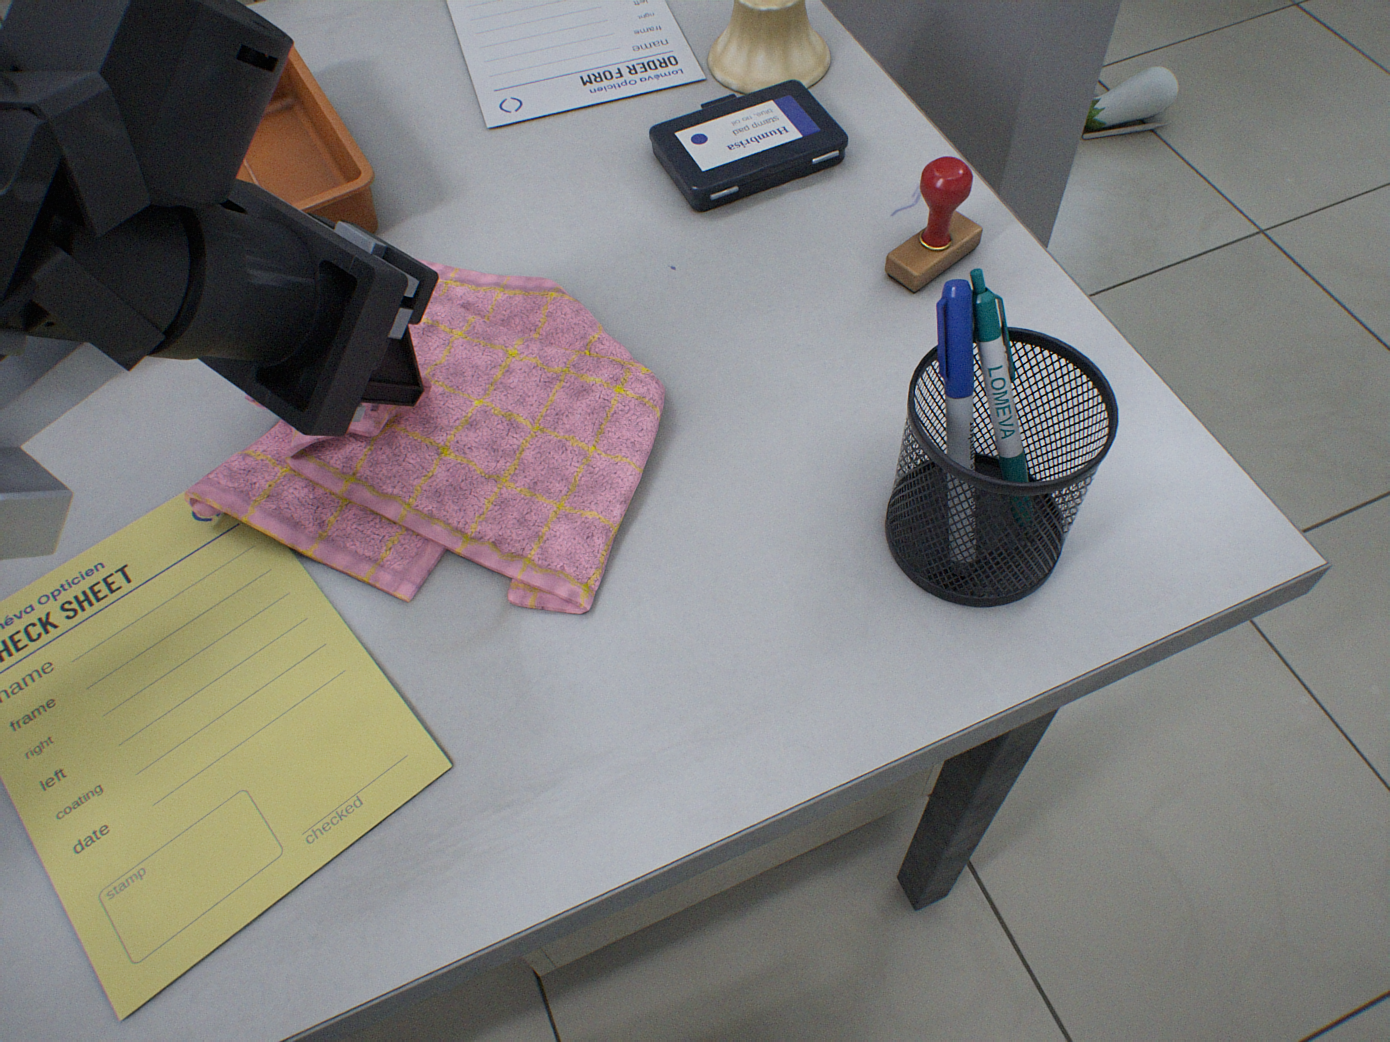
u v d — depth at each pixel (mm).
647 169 670
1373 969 1078
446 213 653
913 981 1087
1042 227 1325
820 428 551
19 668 487
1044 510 515
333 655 485
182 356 388
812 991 1085
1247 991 1071
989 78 1174
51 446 562
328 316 422
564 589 491
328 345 431
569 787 449
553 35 750
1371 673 1256
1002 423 462
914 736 457
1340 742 1211
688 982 1094
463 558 514
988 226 630
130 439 563
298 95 704
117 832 443
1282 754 1205
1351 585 1322
